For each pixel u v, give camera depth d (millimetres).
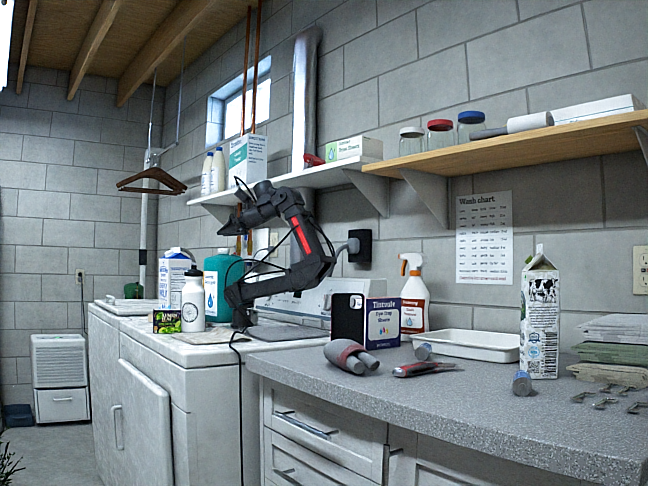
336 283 1599
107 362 1830
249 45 2598
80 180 3372
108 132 3509
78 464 2274
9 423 2630
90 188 3419
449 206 1449
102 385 1929
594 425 574
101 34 2311
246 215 1478
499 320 1288
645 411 601
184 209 3251
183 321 1421
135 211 3635
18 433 2564
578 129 872
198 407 1121
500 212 1302
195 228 3069
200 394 1126
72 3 2345
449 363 993
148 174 2848
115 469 1781
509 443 579
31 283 3121
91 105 3424
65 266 3284
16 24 2480
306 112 1966
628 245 999
